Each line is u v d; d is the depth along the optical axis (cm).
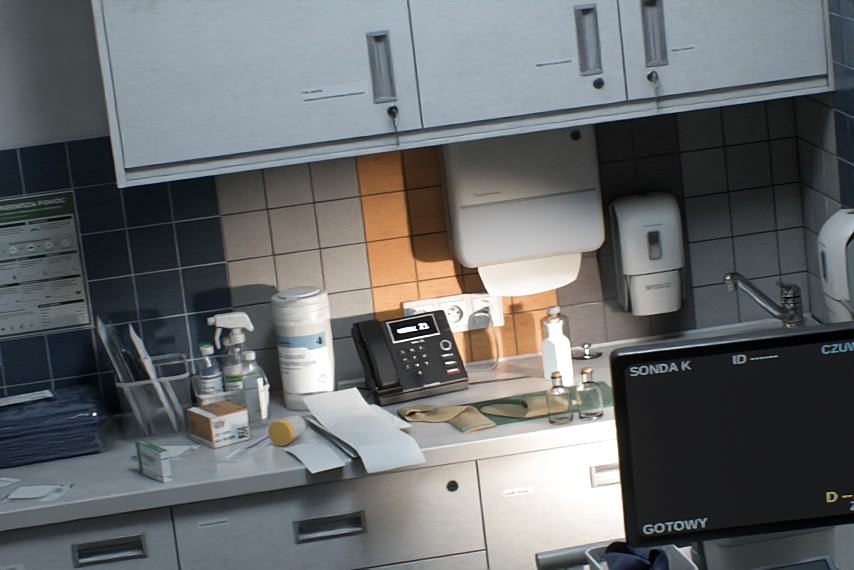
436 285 544.9
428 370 528.4
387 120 503.5
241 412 508.8
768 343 362.4
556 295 549.3
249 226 536.5
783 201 552.2
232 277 538.2
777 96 514.1
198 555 490.0
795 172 551.3
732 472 370.7
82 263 532.9
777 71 512.9
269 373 543.6
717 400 365.9
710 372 364.1
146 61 494.4
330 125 502.1
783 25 511.1
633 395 365.0
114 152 497.1
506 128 508.6
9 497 488.2
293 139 501.6
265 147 501.1
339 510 492.2
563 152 529.6
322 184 537.0
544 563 419.5
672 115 544.8
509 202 530.2
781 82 514.8
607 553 402.1
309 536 492.8
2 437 510.1
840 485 372.3
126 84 494.8
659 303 542.6
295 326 523.5
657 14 506.8
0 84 524.0
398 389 522.9
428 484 493.7
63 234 531.1
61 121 527.3
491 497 496.1
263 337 541.8
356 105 502.0
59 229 530.8
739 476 371.0
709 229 551.1
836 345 363.2
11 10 521.3
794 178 551.5
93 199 530.7
